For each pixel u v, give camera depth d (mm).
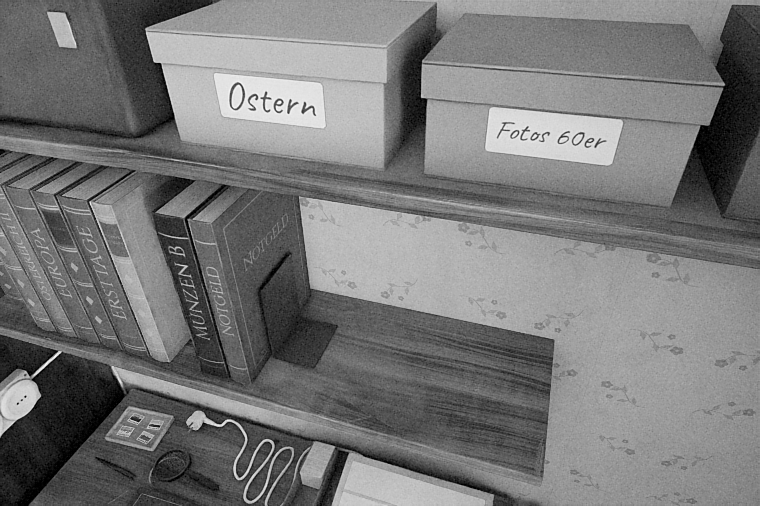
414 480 1063
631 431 918
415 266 860
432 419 731
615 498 1038
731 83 476
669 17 554
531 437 705
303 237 874
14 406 1068
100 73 549
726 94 484
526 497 1131
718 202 454
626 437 931
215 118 548
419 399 760
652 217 444
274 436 1254
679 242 422
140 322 785
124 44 545
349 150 518
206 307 713
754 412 811
